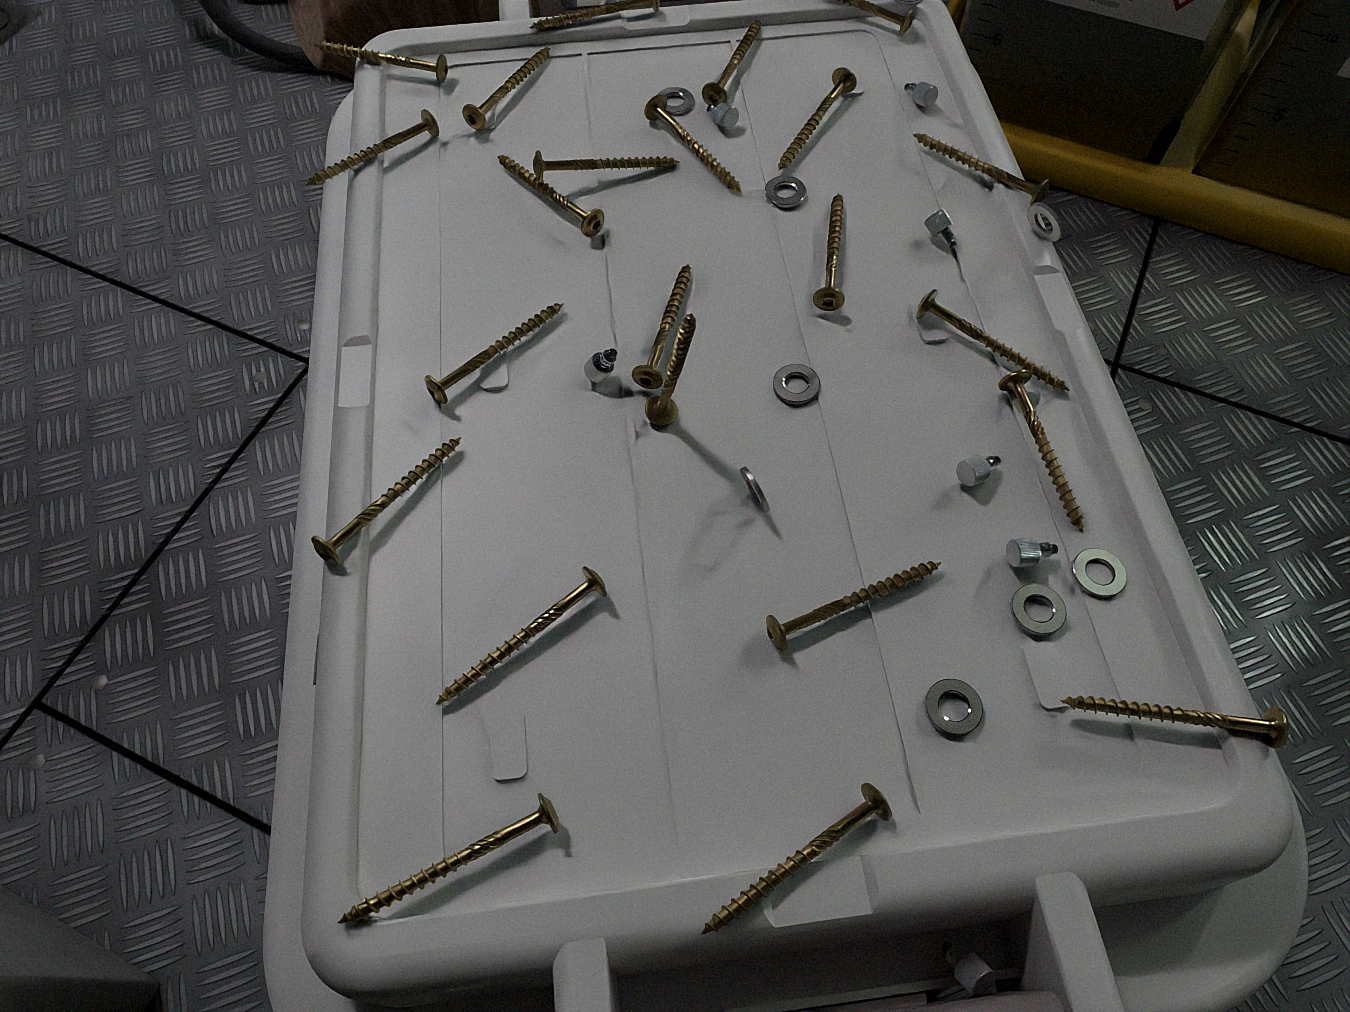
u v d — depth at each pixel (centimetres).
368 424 37.7
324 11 65.3
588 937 28.3
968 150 45.9
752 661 33.3
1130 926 32.3
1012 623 34.0
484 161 46.0
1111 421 37.3
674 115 47.5
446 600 34.6
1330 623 69.7
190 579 72.0
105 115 98.2
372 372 39.2
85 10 107.0
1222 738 31.5
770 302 41.4
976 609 34.3
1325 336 82.9
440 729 32.1
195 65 102.1
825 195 44.7
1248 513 74.2
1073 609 34.2
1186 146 93.2
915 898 28.9
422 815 30.7
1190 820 29.8
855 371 39.6
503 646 32.8
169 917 60.3
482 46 49.8
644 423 38.3
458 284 42.1
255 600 71.1
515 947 28.2
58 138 96.5
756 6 50.6
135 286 86.6
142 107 98.8
